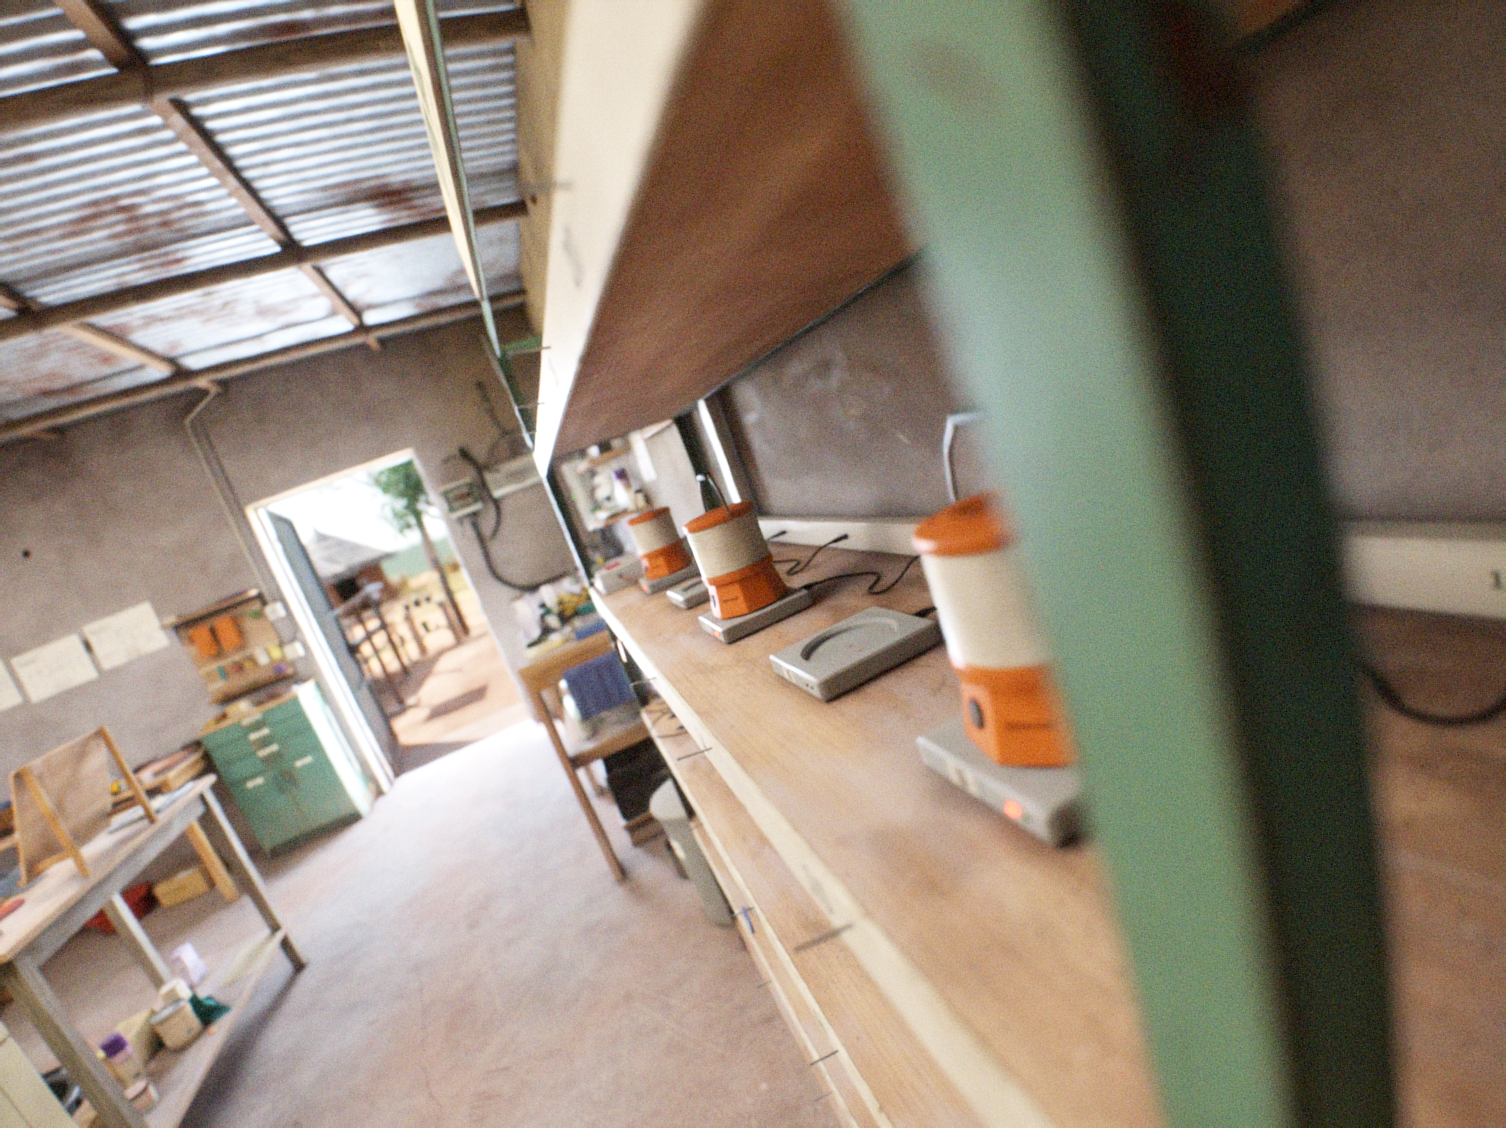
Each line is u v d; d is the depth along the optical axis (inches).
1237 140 2.77
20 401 119.85
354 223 102.43
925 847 12.94
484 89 80.48
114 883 72.07
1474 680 11.33
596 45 6.67
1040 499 3.54
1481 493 13.21
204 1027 79.77
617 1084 62.55
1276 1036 3.36
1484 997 6.67
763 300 24.21
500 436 174.44
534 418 176.83
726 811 43.86
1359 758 3.38
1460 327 12.49
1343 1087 3.66
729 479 58.63
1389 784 10.02
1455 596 13.15
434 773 174.03
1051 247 2.84
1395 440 14.42
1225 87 2.73
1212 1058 3.93
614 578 57.95
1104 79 2.51
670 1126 56.39
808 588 34.15
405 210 104.35
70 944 142.33
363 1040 80.35
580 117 8.17
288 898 128.96
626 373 29.44
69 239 78.56
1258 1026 3.45
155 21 53.93
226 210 86.54
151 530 149.82
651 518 50.45
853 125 11.21
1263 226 2.85
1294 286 2.94
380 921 108.32
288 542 181.69
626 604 50.42
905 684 20.32
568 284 13.30
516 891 103.65
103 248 84.01
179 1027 76.72
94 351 112.29
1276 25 12.20
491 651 322.49
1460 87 10.96
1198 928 3.64
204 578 154.26
